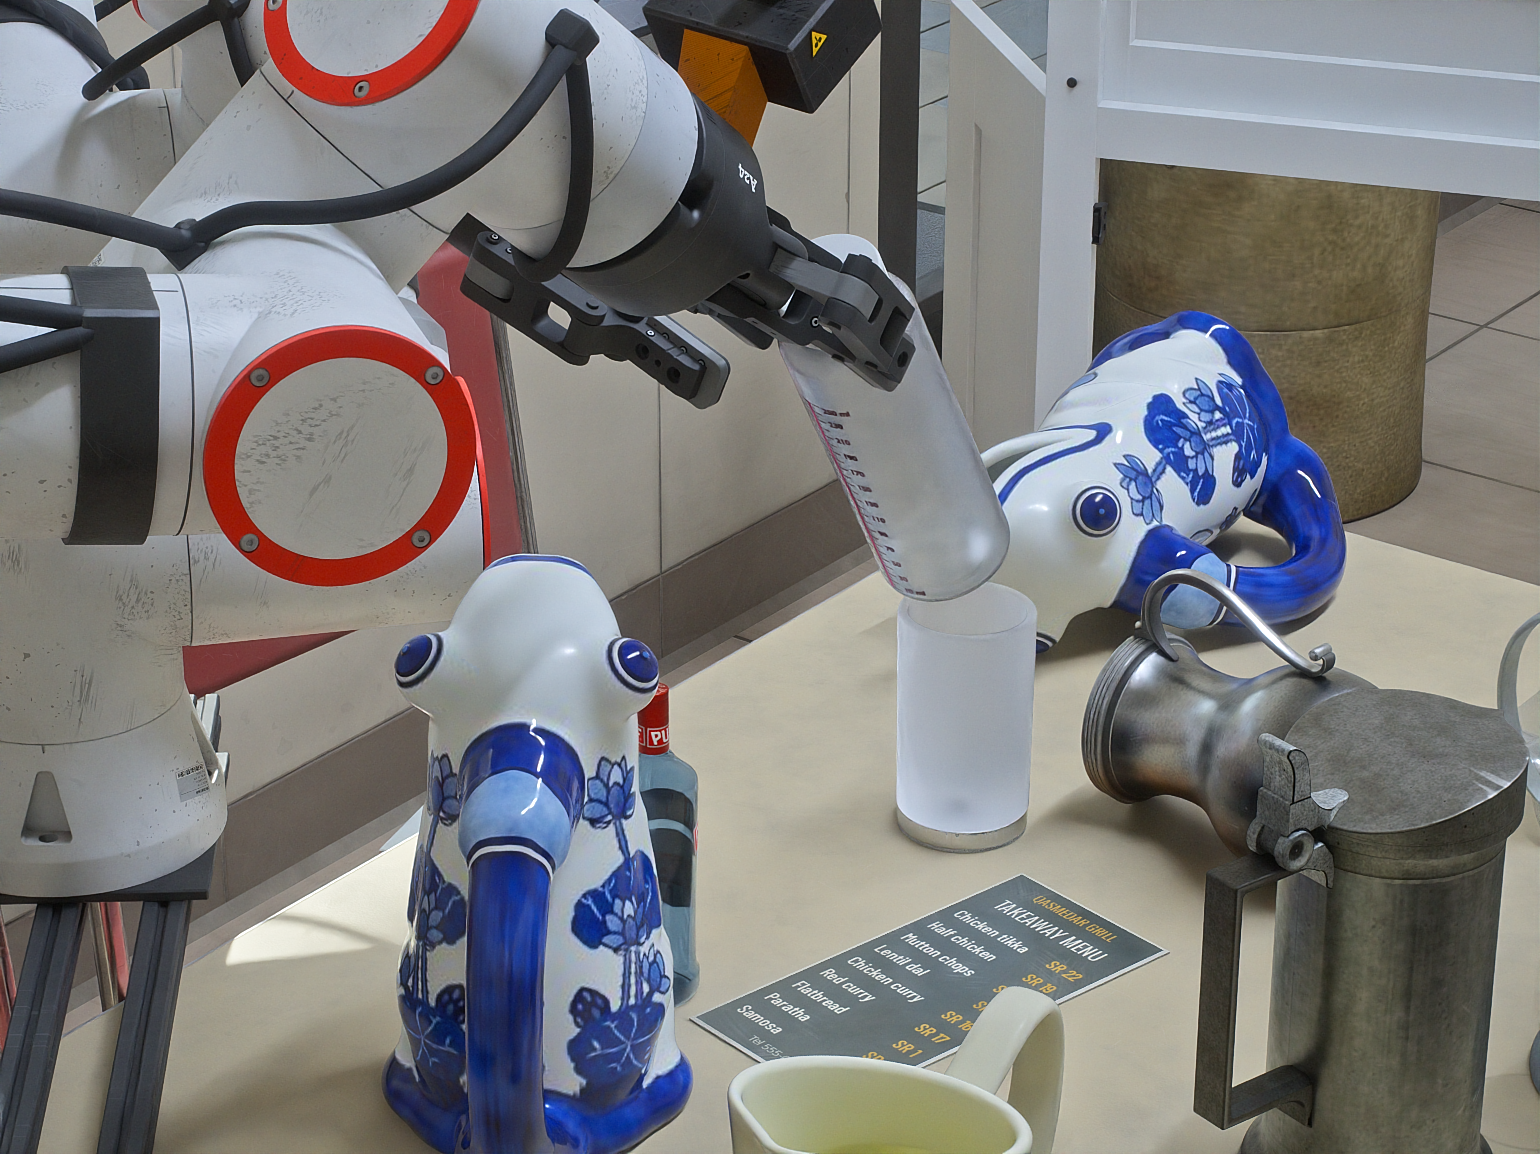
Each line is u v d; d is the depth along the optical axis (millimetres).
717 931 1890
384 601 1866
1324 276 4033
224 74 1601
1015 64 3416
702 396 1501
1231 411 2220
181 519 1143
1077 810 2000
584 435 3652
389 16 1206
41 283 1131
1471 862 1587
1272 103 3219
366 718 3501
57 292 1127
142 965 1820
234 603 1845
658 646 3835
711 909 1909
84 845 1859
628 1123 1711
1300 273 4027
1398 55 3179
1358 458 4137
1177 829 1982
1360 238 4027
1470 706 1641
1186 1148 1720
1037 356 3347
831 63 1361
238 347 1129
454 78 1203
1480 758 1598
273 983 1846
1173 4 3218
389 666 3508
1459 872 1586
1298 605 2175
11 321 1101
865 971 1852
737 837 1974
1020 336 3491
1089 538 2103
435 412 1138
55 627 1826
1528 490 4241
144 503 1128
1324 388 4086
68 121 1648
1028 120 3385
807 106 1360
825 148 3846
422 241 1241
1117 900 1917
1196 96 3236
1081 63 3234
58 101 1659
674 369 1498
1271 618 2168
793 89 1357
